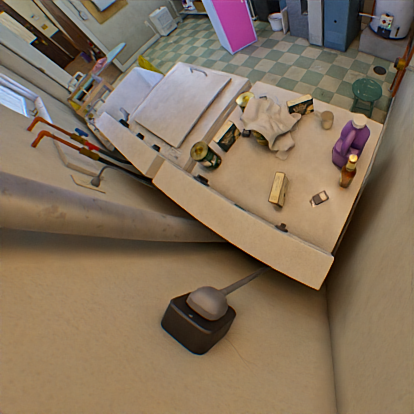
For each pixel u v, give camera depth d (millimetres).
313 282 450
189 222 537
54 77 1024
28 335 65
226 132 728
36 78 758
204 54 2499
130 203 549
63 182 308
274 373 218
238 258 769
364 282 435
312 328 440
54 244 165
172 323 198
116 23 2029
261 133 650
